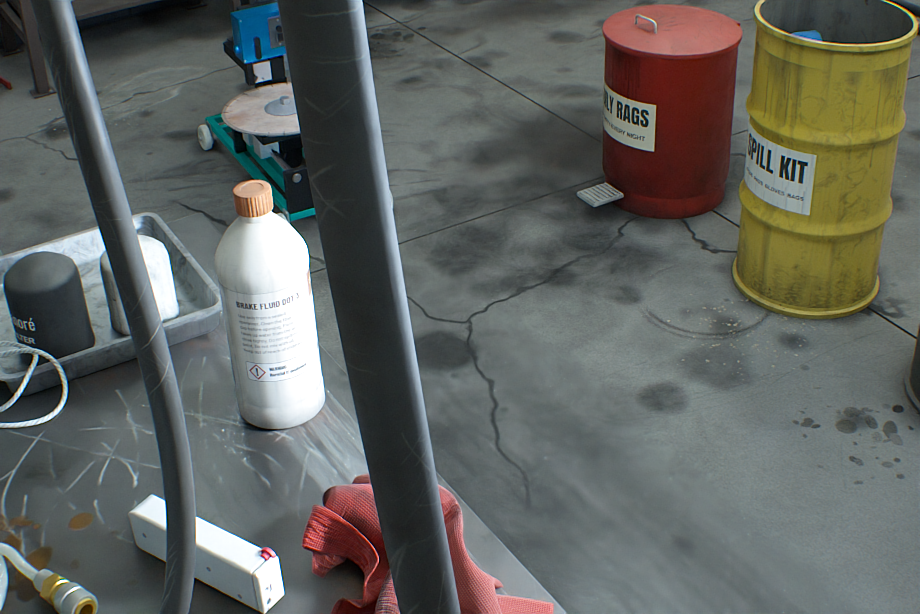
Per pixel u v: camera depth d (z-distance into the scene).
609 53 3.189
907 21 2.688
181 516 0.767
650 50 3.068
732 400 2.656
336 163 0.285
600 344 2.847
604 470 2.483
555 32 4.493
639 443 2.549
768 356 2.785
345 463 1.134
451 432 2.601
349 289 0.305
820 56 2.566
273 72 3.507
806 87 2.617
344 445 1.155
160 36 4.625
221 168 3.664
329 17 0.266
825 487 2.412
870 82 2.585
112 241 0.656
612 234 3.261
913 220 3.279
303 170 3.192
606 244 3.219
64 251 1.432
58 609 0.966
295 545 1.046
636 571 2.246
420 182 3.540
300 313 1.122
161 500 1.030
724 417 2.609
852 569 2.222
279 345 1.123
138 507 1.024
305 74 0.274
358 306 0.308
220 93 4.136
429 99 4.024
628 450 2.532
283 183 3.322
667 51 3.058
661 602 2.179
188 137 3.855
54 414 1.199
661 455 2.515
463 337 2.889
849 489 2.403
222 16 4.776
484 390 2.718
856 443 2.519
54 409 1.214
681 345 2.833
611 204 3.396
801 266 2.844
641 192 3.291
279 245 1.086
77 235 1.435
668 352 2.812
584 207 3.387
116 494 1.106
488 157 3.658
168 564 0.786
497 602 0.939
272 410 1.161
